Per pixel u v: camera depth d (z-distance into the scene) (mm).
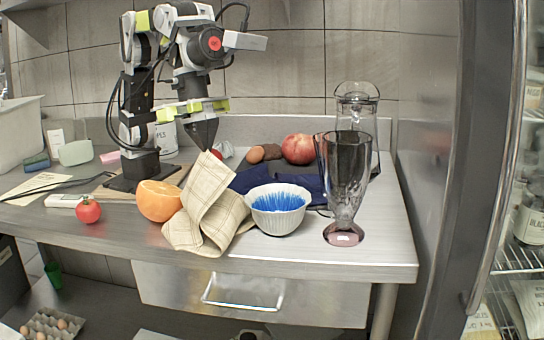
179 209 737
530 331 694
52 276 1420
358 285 644
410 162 838
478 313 816
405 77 913
